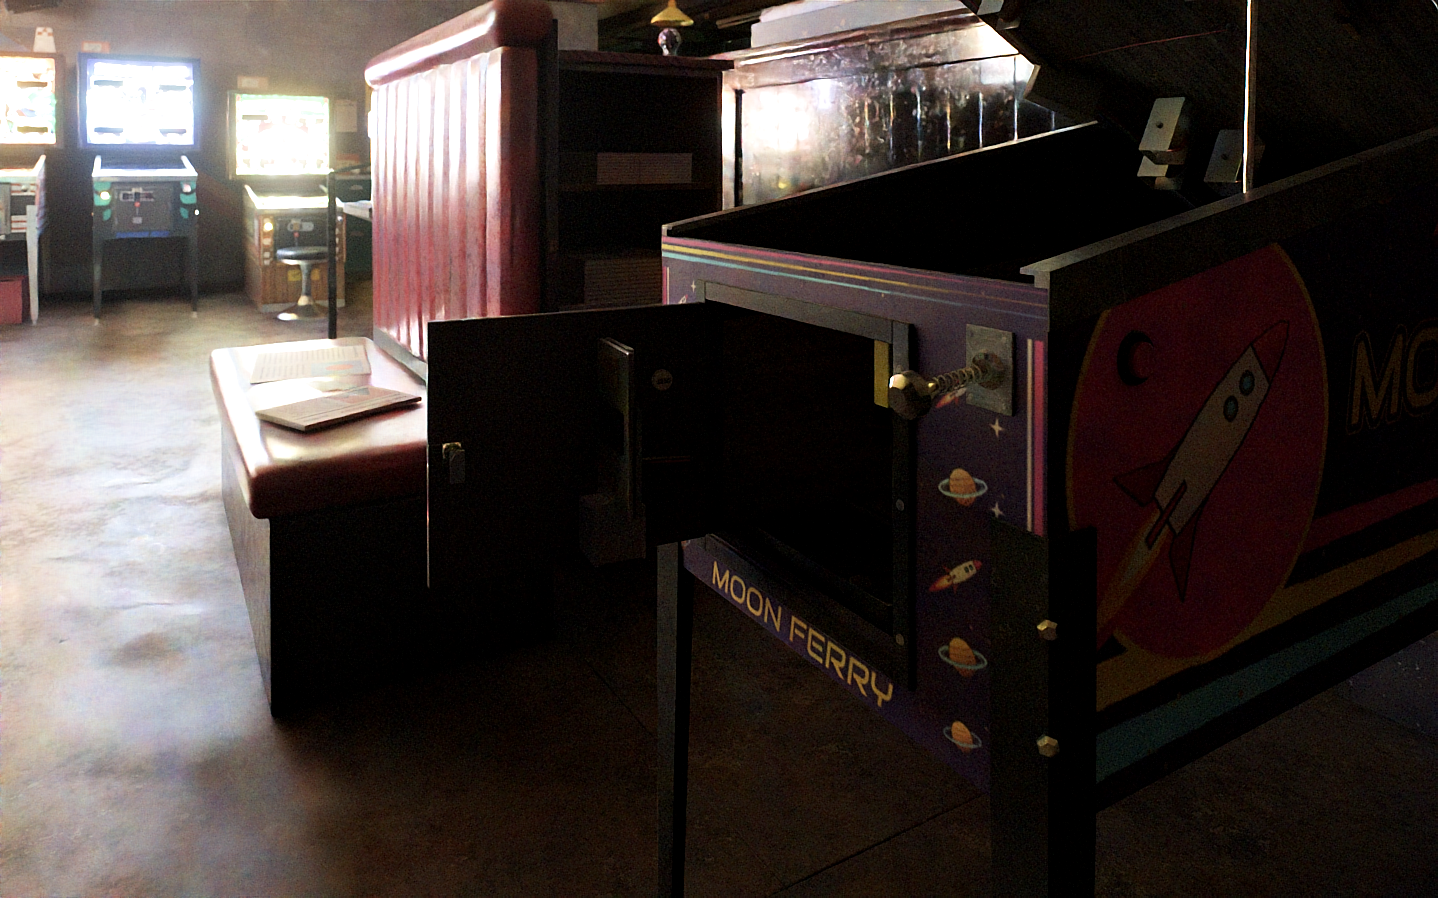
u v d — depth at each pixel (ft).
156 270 24.897
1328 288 2.731
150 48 24.790
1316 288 2.698
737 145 11.988
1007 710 2.213
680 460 3.301
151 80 22.625
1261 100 4.106
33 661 6.177
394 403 6.852
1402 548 2.967
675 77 8.428
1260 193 2.598
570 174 8.283
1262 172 4.676
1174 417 2.365
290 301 20.987
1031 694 2.153
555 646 6.369
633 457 2.953
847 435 4.115
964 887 4.246
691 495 3.335
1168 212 5.259
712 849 4.482
